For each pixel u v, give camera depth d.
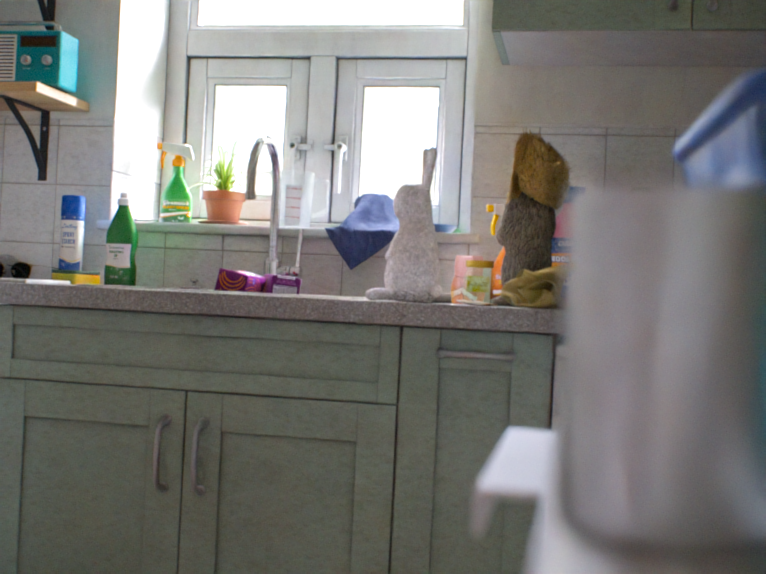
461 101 2.744
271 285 2.118
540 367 1.806
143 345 1.958
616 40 2.122
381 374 1.861
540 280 1.879
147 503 1.942
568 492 0.327
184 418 1.932
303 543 1.891
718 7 1.999
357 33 2.785
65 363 1.979
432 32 2.746
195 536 1.923
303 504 1.893
